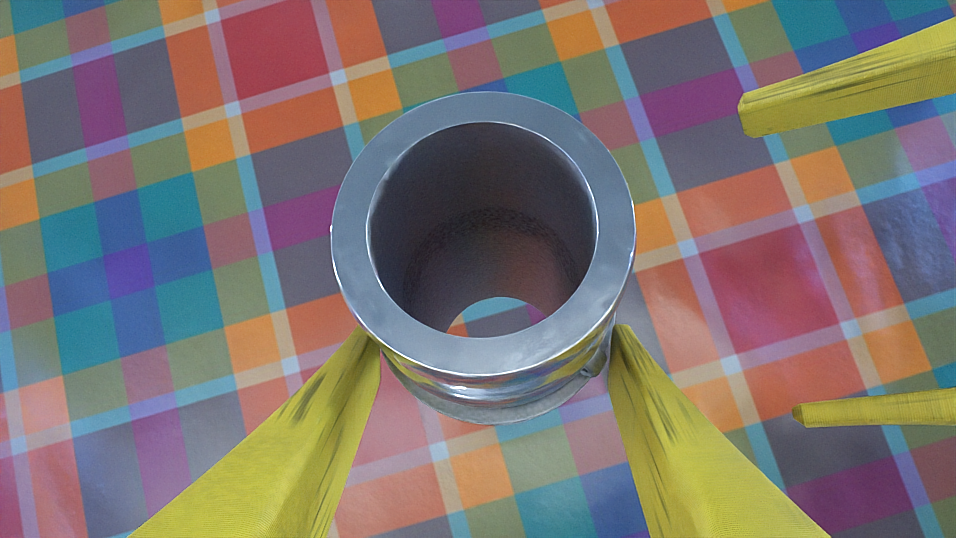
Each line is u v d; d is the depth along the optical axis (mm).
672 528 101
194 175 304
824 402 127
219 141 307
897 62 131
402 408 276
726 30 300
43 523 277
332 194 298
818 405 127
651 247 283
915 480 257
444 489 269
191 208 301
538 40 306
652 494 115
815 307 273
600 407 271
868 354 268
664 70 299
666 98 296
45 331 294
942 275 272
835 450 261
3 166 312
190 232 299
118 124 312
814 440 262
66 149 312
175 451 279
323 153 302
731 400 268
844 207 280
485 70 305
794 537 84
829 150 286
